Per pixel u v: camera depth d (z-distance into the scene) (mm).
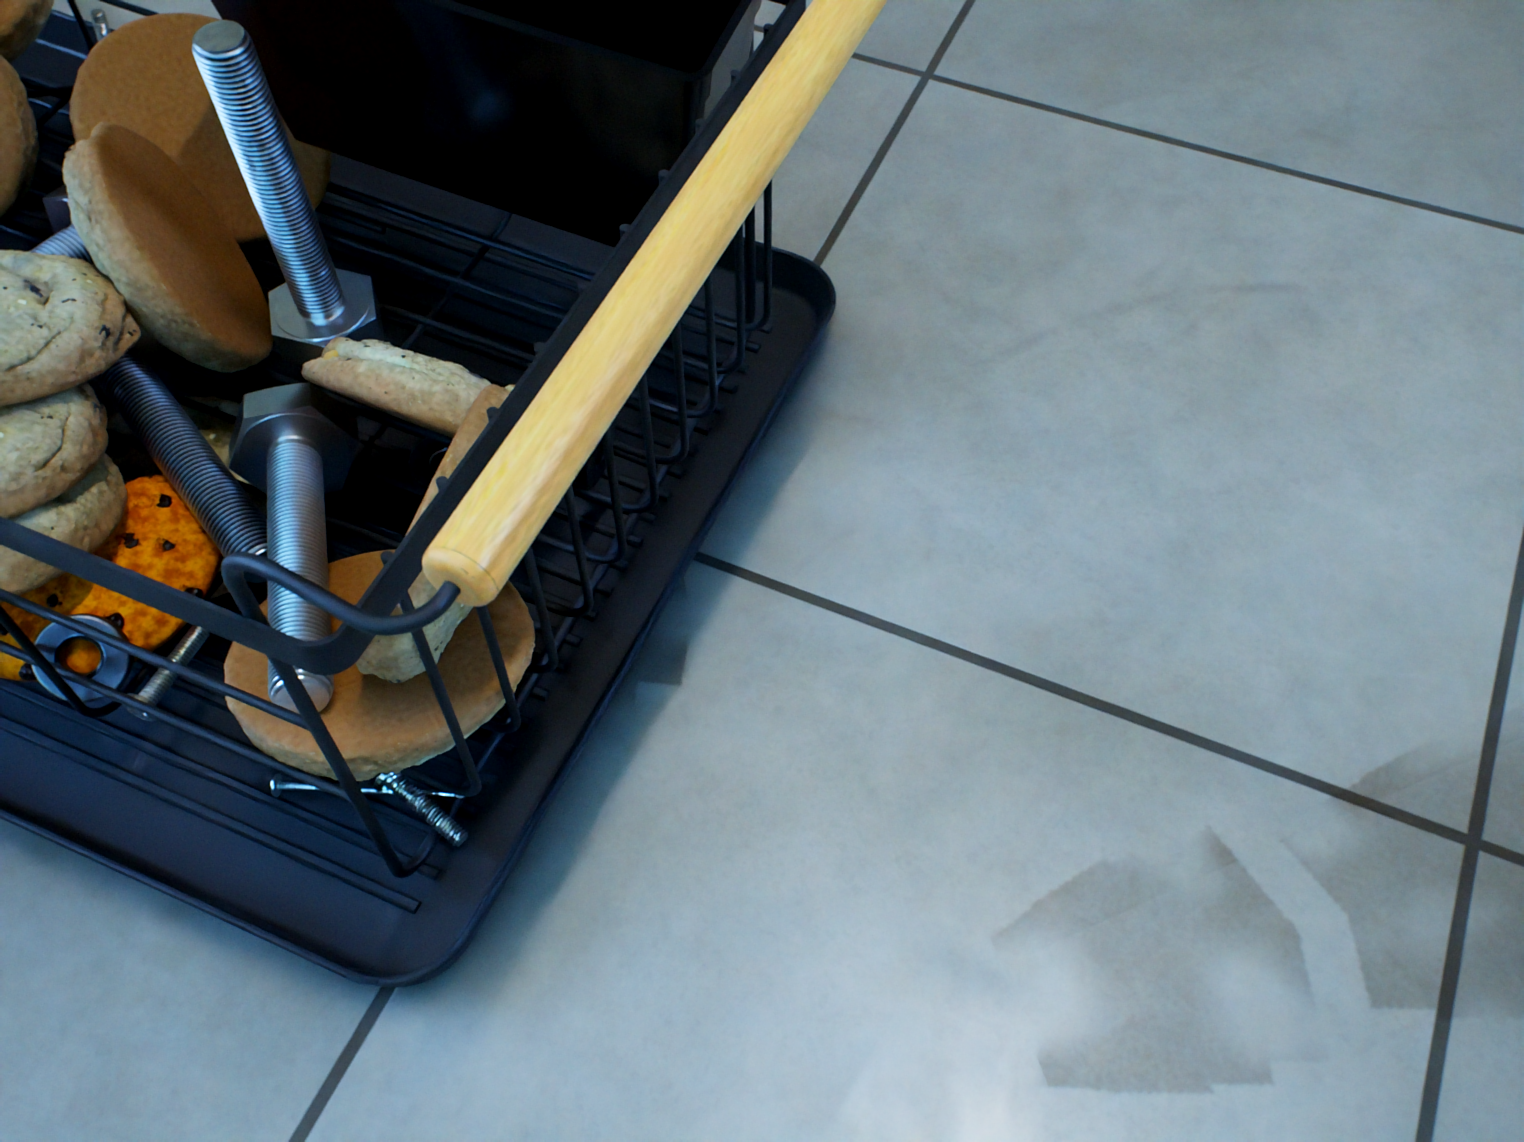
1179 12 720
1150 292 613
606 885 465
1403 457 564
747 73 429
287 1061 434
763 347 592
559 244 625
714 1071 432
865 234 633
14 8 570
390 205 592
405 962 448
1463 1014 444
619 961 451
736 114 365
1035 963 451
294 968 450
